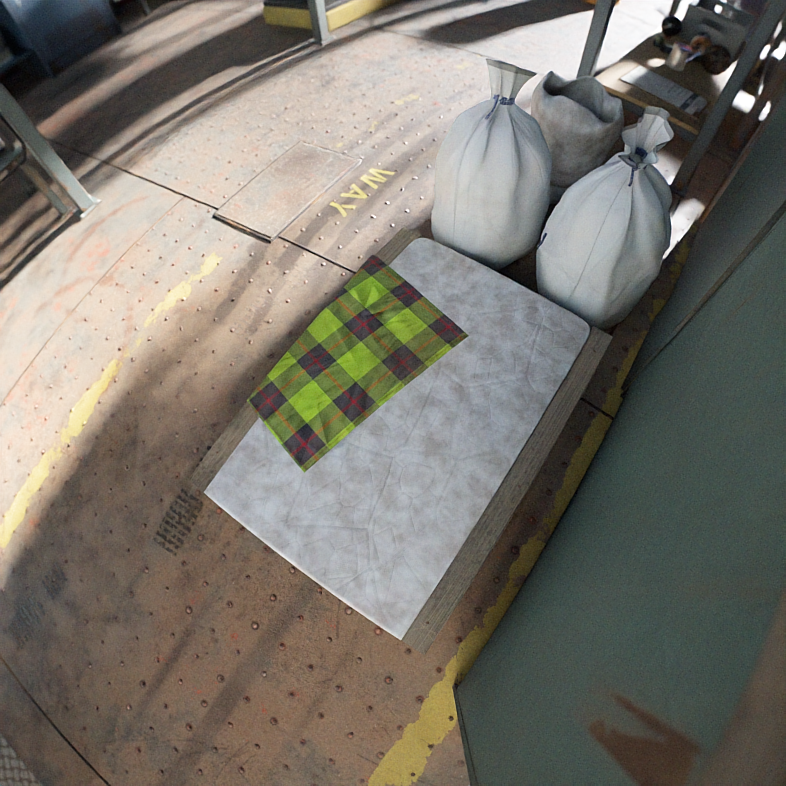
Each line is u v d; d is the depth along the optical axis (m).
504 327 0.920
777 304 0.357
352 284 0.943
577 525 0.709
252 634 0.845
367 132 1.328
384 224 1.181
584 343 0.921
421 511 0.798
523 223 0.962
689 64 1.248
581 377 0.897
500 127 0.753
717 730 0.162
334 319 0.914
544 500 0.958
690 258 1.067
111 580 0.854
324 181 1.232
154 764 0.734
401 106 1.390
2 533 0.861
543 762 0.296
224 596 0.864
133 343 1.043
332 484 0.805
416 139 1.318
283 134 1.324
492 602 0.889
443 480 0.817
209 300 1.087
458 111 1.387
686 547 0.309
